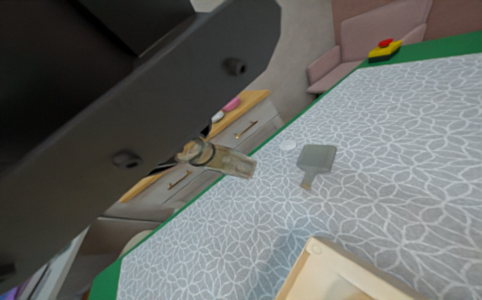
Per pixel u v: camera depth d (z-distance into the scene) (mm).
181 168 724
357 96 492
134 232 1211
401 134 336
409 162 291
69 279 1235
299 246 285
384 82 476
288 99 1316
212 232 403
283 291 181
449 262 193
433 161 274
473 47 406
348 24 1016
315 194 338
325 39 1157
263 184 431
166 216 1381
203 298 304
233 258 330
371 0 889
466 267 185
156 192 730
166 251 436
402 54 532
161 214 1336
